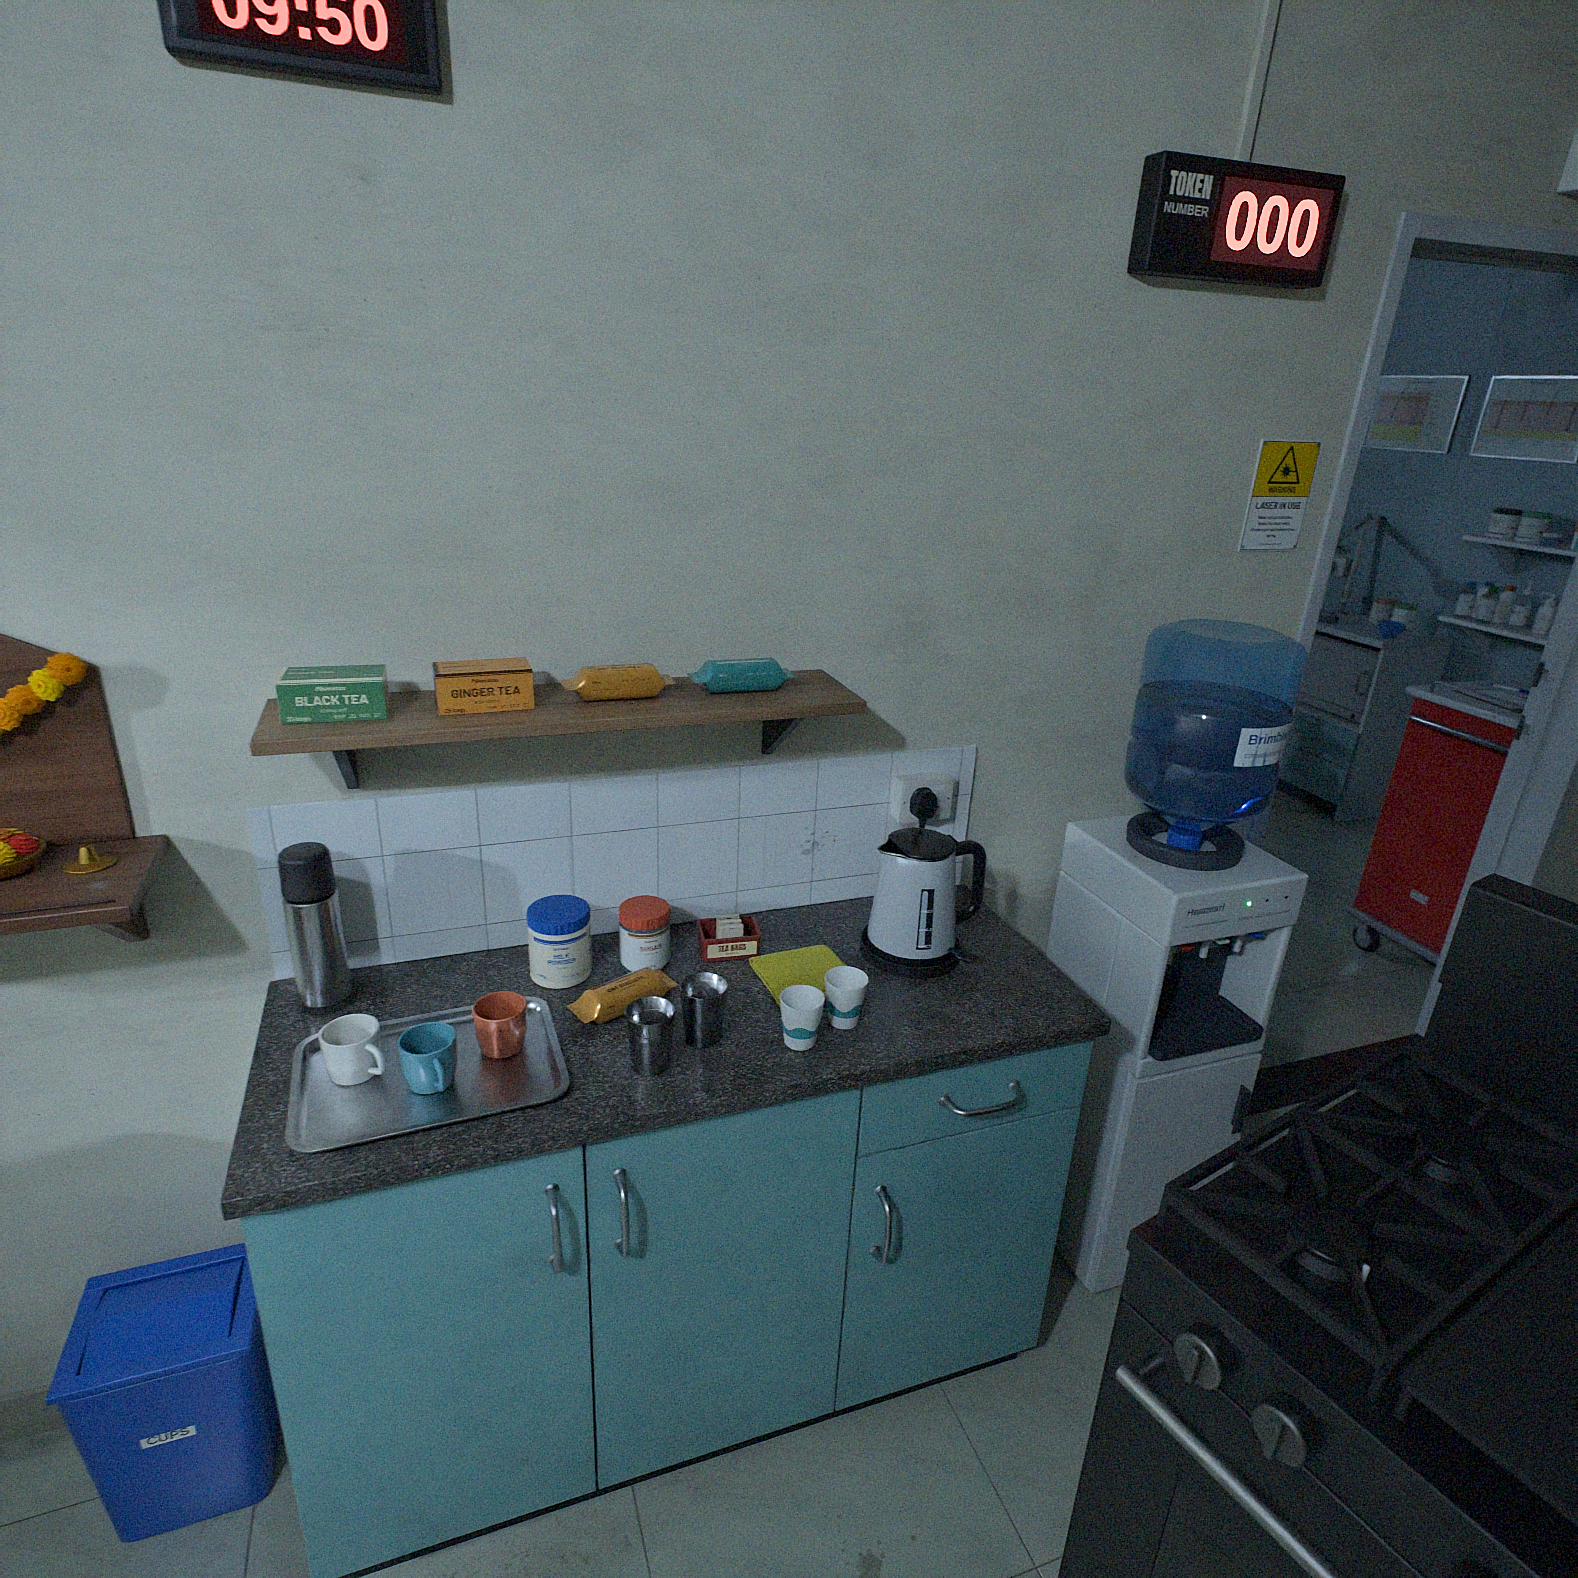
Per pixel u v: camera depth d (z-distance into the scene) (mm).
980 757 1936
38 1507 1652
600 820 1695
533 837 1664
